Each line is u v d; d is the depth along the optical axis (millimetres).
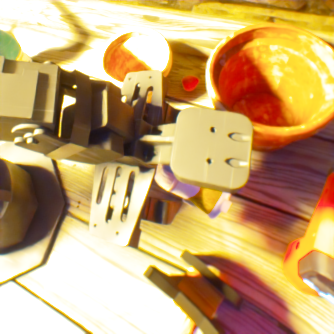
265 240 375
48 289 415
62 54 643
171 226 416
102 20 585
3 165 444
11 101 195
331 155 404
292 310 340
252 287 355
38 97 203
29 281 427
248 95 477
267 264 362
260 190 407
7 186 425
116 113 226
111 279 401
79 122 210
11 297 422
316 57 377
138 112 288
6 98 195
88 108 221
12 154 536
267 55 422
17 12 707
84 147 208
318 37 366
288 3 425
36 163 513
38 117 195
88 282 407
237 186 184
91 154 221
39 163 512
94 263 417
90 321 381
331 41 396
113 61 514
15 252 445
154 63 529
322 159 405
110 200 269
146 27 544
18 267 432
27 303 412
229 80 439
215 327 263
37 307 406
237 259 373
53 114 198
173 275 384
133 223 243
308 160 409
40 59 653
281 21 457
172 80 536
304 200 386
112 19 569
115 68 520
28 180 485
